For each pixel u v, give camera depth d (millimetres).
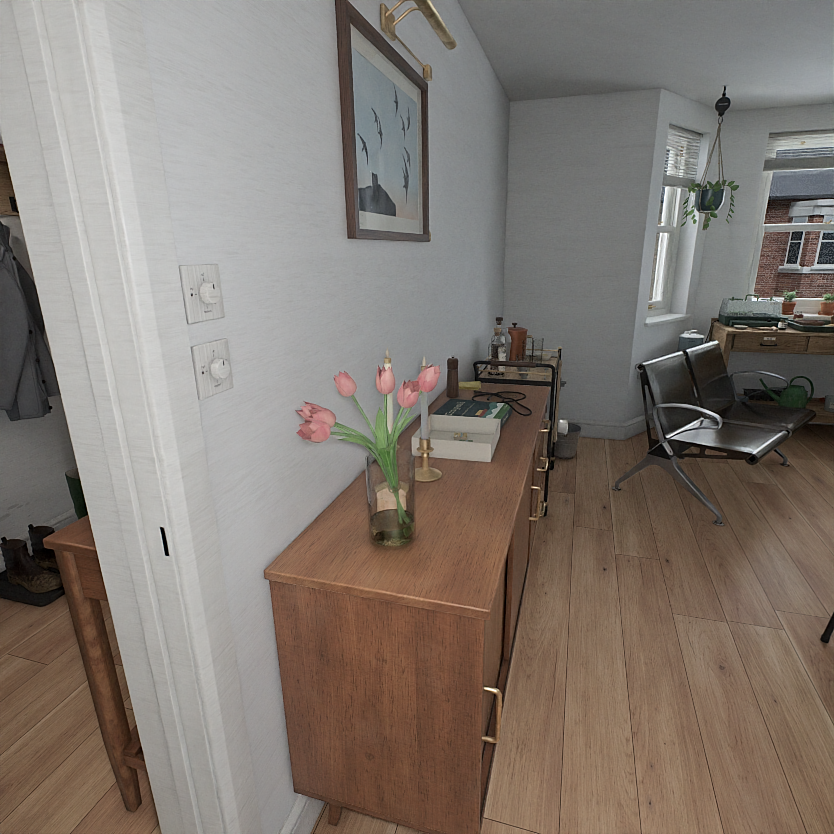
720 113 3302
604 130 3451
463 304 2642
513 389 2347
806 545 2560
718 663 1841
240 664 999
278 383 1053
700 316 4326
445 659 982
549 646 1930
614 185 3527
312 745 1159
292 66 1016
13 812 1377
